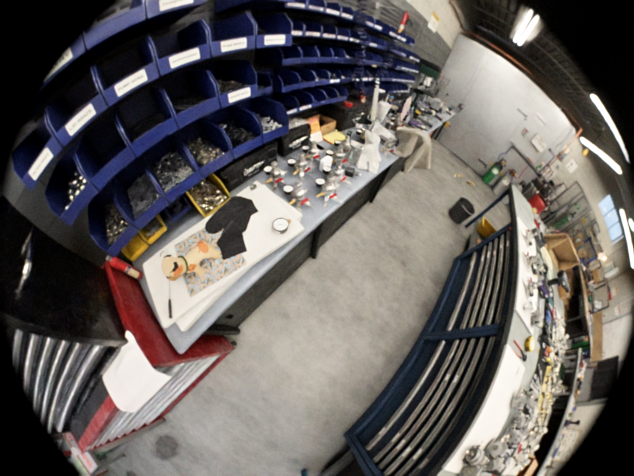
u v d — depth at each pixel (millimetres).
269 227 631
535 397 284
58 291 135
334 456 887
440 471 266
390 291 1526
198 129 575
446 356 919
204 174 529
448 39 1052
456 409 530
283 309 1370
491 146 2180
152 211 438
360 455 672
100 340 221
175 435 751
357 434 921
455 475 237
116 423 226
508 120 1557
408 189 2120
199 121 546
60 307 127
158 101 303
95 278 317
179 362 471
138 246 559
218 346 862
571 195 1748
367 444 763
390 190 2056
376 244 1707
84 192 195
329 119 1046
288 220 632
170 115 304
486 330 716
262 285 1103
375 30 559
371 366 1248
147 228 581
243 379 1106
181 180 480
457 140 2673
